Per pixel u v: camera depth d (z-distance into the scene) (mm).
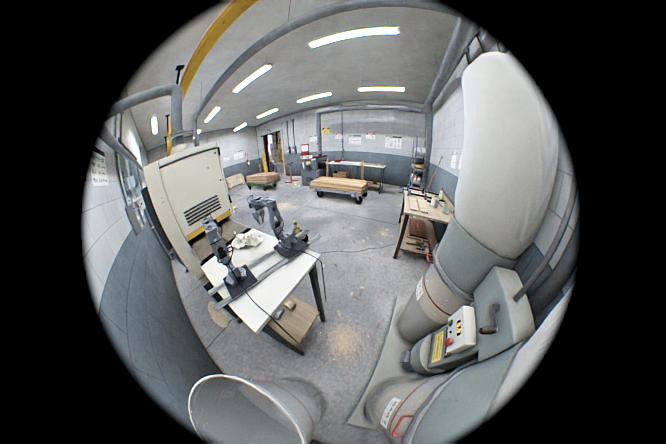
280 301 484
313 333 1071
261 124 6306
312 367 782
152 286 518
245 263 654
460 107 893
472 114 235
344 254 2007
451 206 1480
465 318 304
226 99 2127
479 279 351
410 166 4468
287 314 1009
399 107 2739
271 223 672
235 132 5555
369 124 4340
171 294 866
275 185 5360
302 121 5356
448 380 152
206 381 156
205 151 672
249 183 5145
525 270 206
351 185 3409
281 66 1478
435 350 428
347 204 3522
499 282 228
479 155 275
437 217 1366
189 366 273
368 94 3272
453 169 1490
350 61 1483
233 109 3015
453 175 1497
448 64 436
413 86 2062
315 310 1052
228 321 1051
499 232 253
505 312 142
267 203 626
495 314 173
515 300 132
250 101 2875
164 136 1866
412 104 3197
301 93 3152
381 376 641
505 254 249
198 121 2574
